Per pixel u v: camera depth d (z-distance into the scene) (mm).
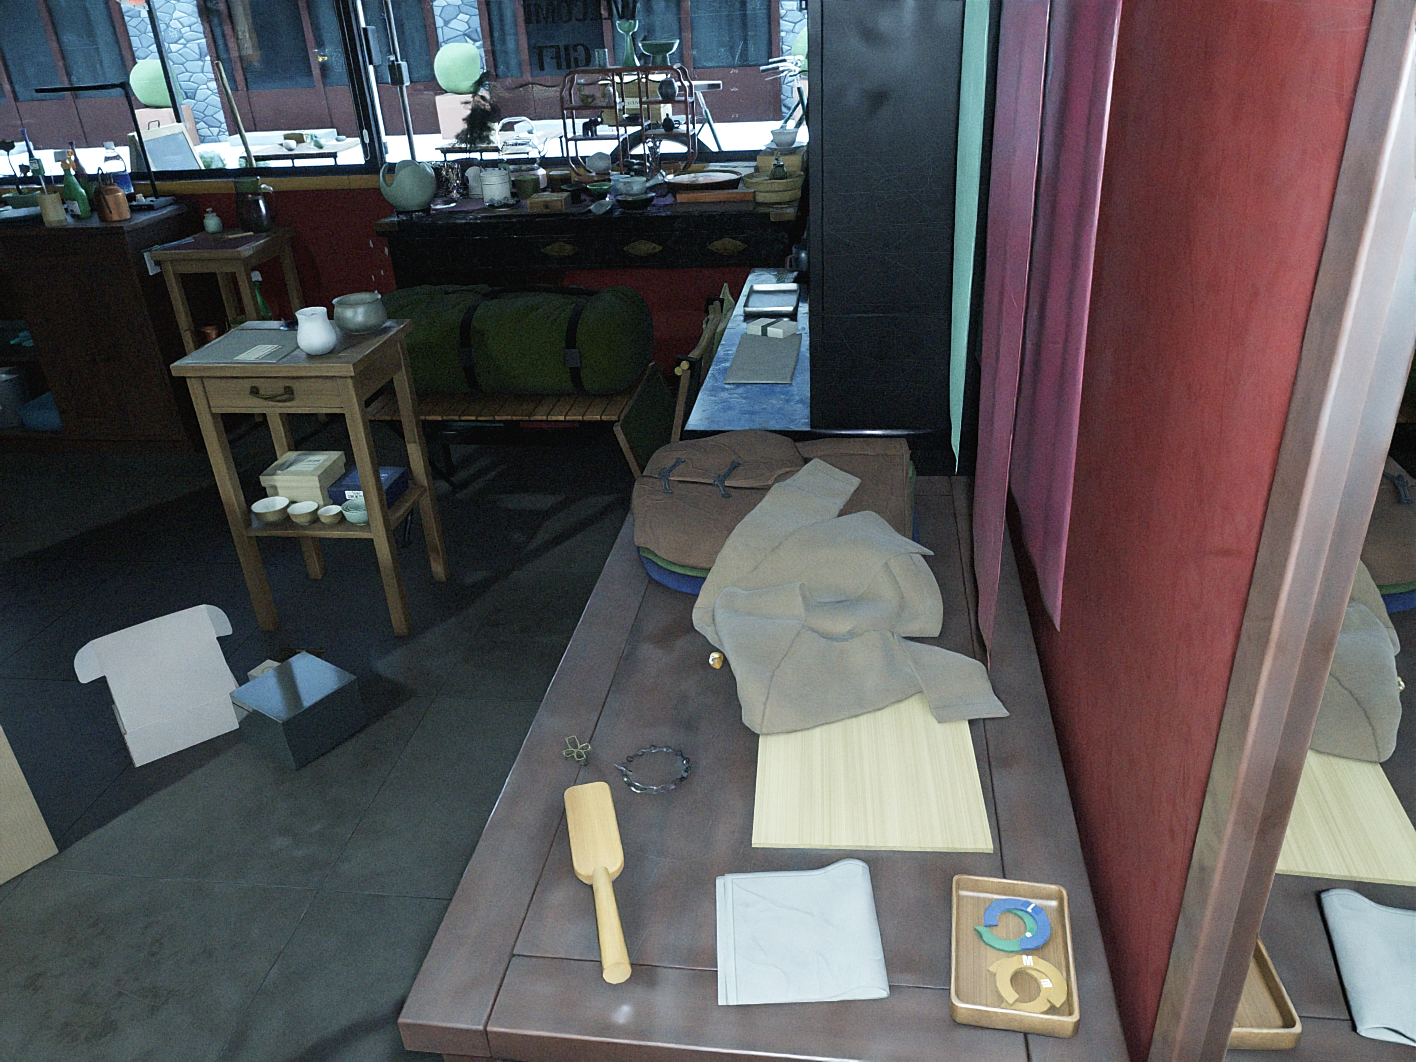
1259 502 551
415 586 2974
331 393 2449
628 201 3105
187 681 2364
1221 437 612
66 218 3589
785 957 832
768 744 1064
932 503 1529
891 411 1752
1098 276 954
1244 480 573
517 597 2892
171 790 2255
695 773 1039
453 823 2121
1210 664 624
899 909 876
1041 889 864
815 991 805
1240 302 585
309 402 2468
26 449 4029
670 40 3364
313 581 3031
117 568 3164
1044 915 850
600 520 3278
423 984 834
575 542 3158
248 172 3895
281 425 2821
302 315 2401
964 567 1363
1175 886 684
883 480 1466
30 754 2389
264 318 3842
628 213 3126
